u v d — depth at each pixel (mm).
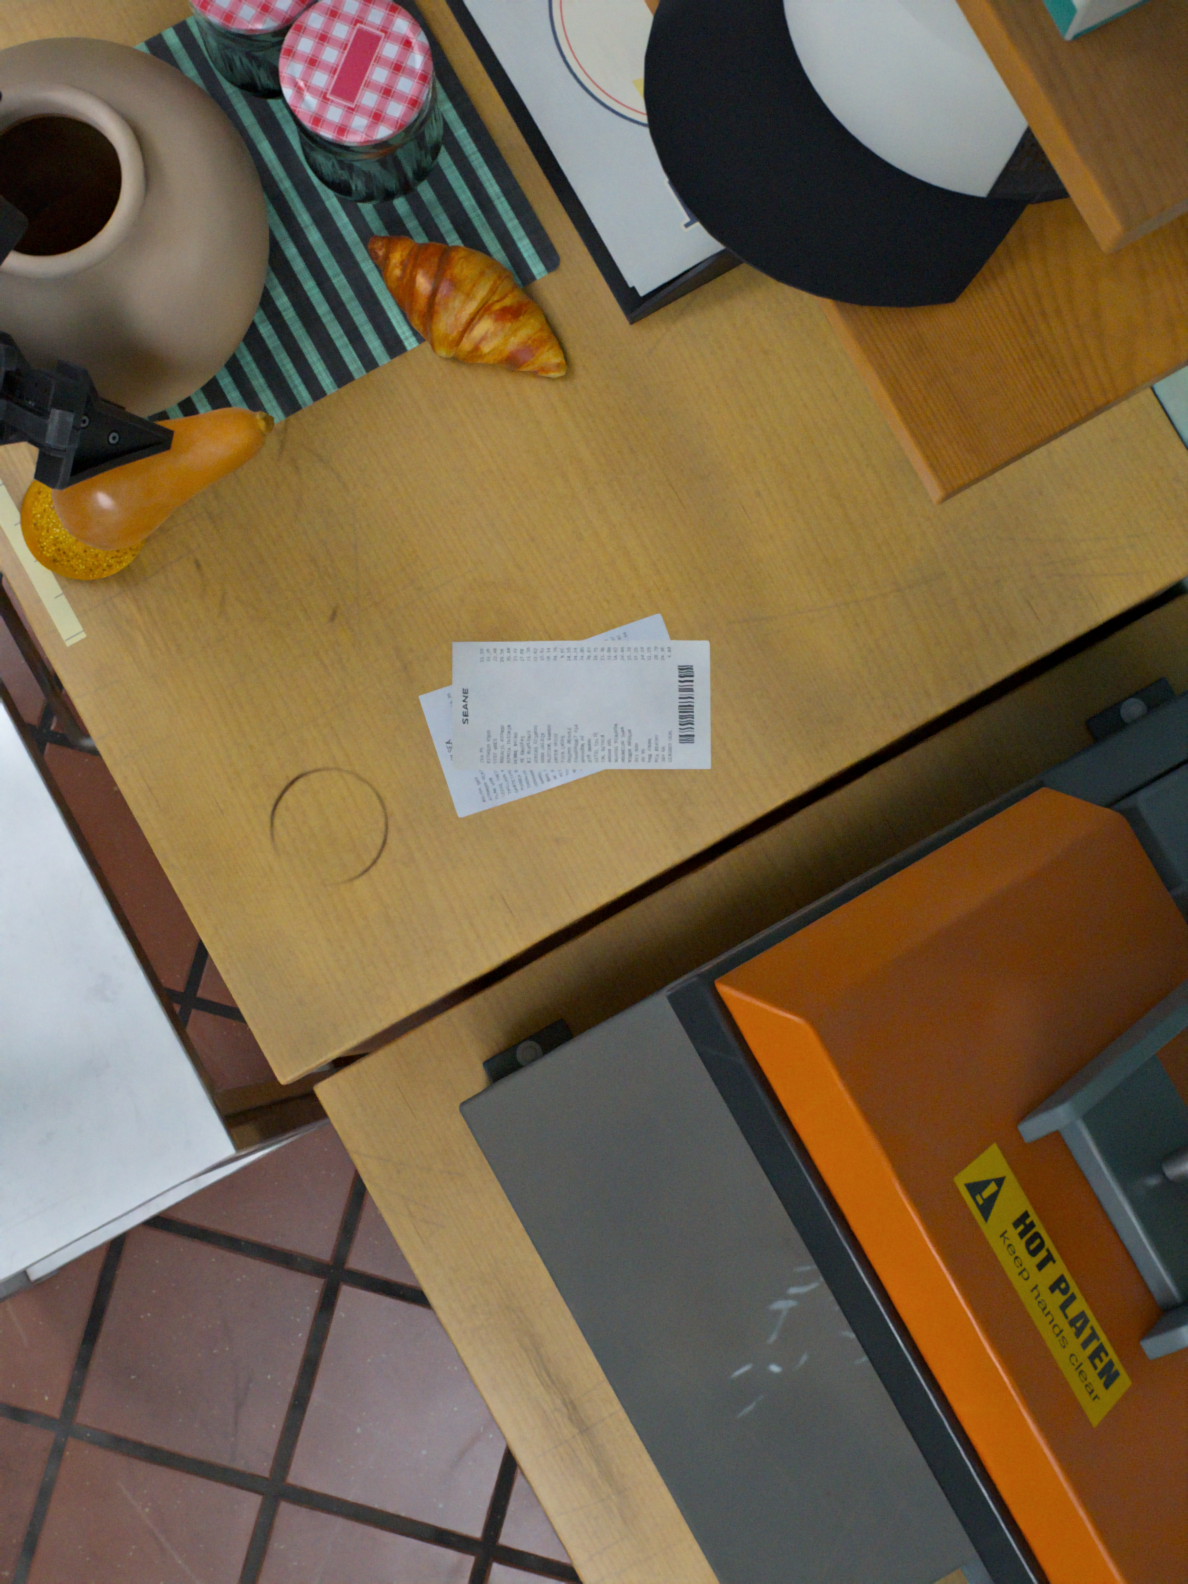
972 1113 1093
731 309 1493
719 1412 1454
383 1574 2269
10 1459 2277
